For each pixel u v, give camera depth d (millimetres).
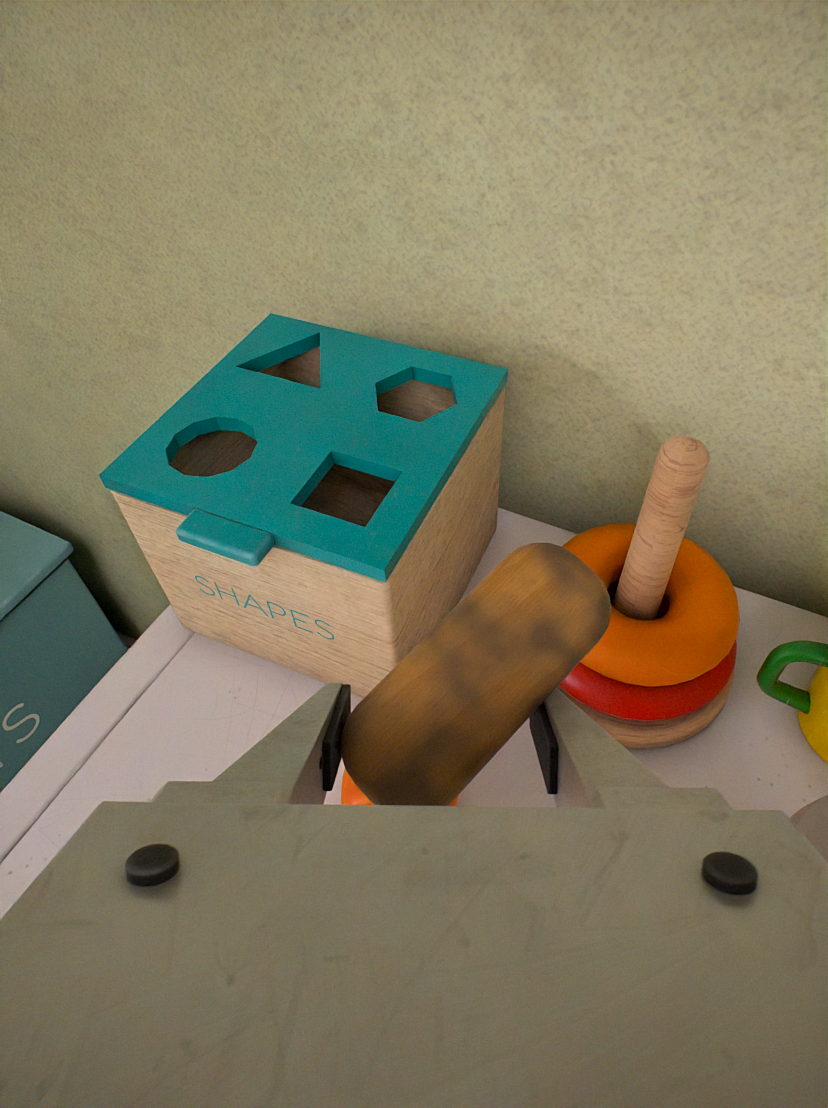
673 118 313
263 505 333
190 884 81
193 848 88
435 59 341
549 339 422
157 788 383
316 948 72
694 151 318
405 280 440
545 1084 57
